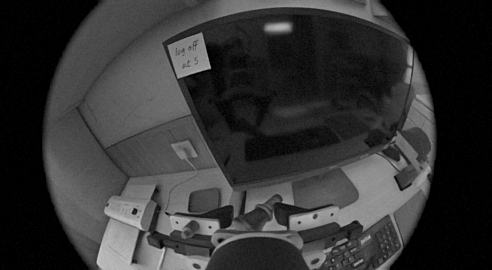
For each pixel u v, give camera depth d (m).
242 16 0.094
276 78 0.140
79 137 0.309
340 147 0.215
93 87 0.269
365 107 0.155
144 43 0.230
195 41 0.109
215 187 0.442
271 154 0.220
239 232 0.063
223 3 0.191
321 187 0.320
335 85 0.139
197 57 0.122
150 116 0.382
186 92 0.148
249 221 0.123
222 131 0.189
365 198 0.237
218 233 0.061
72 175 0.235
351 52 0.105
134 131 0.418
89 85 0.235
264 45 0.116
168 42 0.106
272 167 0.243
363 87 0.134
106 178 0.448
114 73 0.263
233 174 0.254
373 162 0.305
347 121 0.176
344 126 0.183
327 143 0.207
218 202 0.374
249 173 0.253
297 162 0.236
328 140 0.202
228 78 0.141
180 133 0.421
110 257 0.198
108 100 0.319
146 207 0.334
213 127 0.184
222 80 0.142
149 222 0.320
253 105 0.164
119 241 0.249
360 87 0.135
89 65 0.140
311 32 0.100
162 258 0.238
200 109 0.165
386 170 0.254
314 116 0.172
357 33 0.084
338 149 0.218
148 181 0.548
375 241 0.127
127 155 0.496
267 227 0.290
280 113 0.171
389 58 0.087
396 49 0.069
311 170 0.254
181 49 0.113
